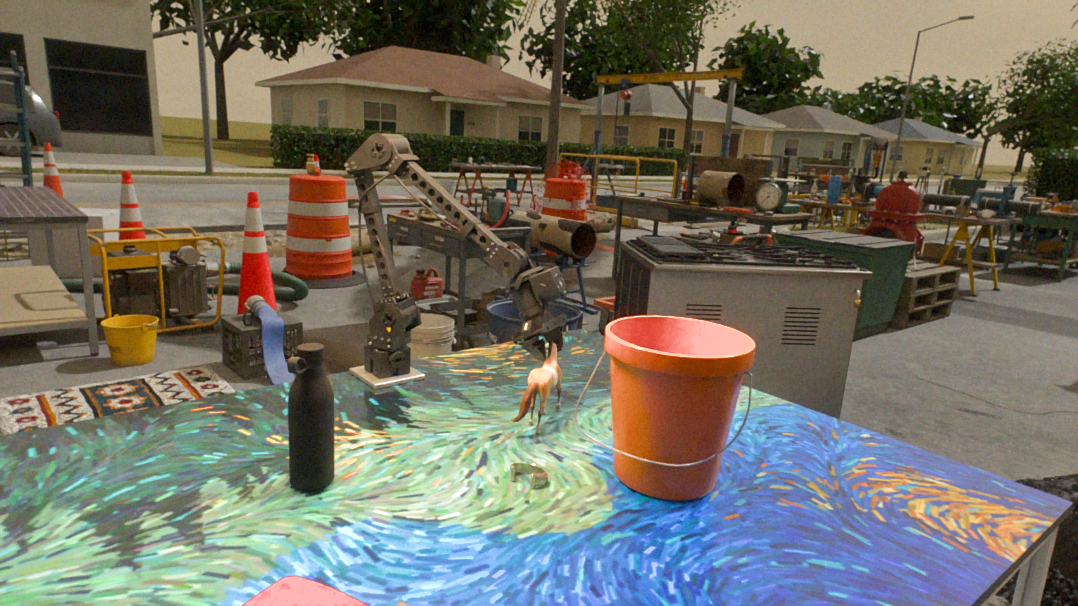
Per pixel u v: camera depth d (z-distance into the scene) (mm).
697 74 12350
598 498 1176
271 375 3667
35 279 4666
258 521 1054
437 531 1051
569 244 5201
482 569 967
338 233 6015
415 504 1123
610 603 913
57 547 972
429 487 1179
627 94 13661
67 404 3252
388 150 1527
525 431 1425
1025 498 1282
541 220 5502
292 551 985
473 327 4246
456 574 953
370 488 1165
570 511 1130
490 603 899
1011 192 7478
